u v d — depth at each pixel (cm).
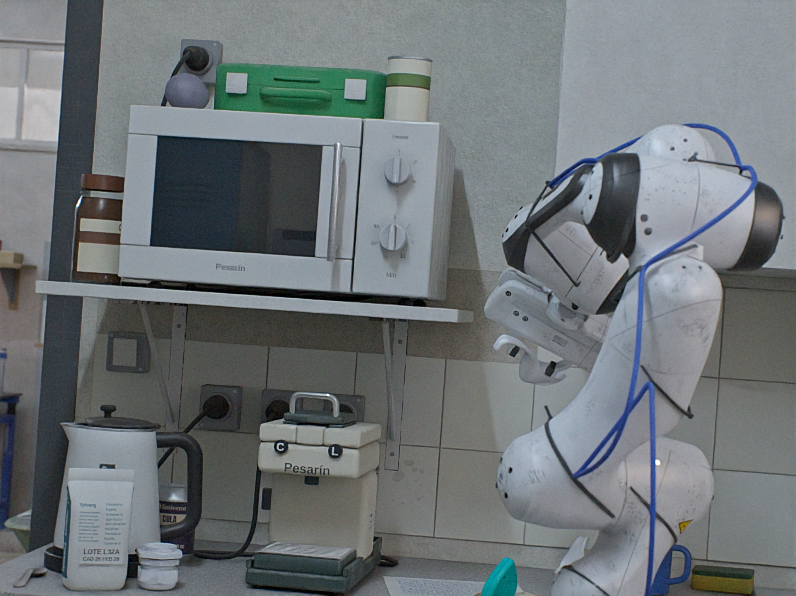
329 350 284.9
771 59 247.3
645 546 189.0
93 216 252.2
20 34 886.9
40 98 896.6
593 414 184.1
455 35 283.9
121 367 284.7
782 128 247.0
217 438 286.6
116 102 289.4
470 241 283.2
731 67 247.8
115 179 253.5
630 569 188.5
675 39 248.6
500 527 281.8
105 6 289.7
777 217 180.2
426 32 284.4
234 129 246.1
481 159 283.2
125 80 289.3
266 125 245.6
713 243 179.5
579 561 192.9
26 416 884.2
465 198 283.4
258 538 286.1
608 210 178.5
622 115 249.2
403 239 241.3
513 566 231.2
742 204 179.4
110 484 233.9
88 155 289.3
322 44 286.0
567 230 218.5
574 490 185.7
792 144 246.8
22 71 895.8
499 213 282.8
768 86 247.3
